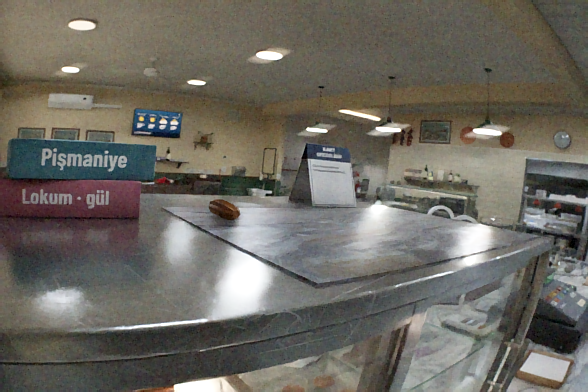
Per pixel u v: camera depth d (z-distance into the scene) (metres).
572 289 1.298
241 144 7.986
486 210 5.764
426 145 6.836
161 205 0.509
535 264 0.486
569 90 2.593
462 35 2.598
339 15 2.658
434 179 6.691
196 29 3.211
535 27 1.646
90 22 2.733
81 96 5.763
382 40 3.134
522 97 3.511
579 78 2.492
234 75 5.274
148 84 6.134
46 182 0.327
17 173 0.297
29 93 5.328
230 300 0.186
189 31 3.271
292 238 0.354
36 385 0.117
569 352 0.884
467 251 0.344
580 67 2.414
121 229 0.326
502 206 5.504
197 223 0.388
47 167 0.320
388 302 0.230
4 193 0.300
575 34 1.827
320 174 0.688
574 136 4.343
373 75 4.533
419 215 0.642
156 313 0.157
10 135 5.267
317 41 3.414
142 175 0.399
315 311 0.195
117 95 6.333
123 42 3.557
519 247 0.388
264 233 0.367
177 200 0.582
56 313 0.135
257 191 7.734
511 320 0.490
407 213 0.659
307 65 4.410
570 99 2.986
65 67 4.434
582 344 0.933
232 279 0.221
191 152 7.391
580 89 2.505
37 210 0.324
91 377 0.133
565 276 1.915
